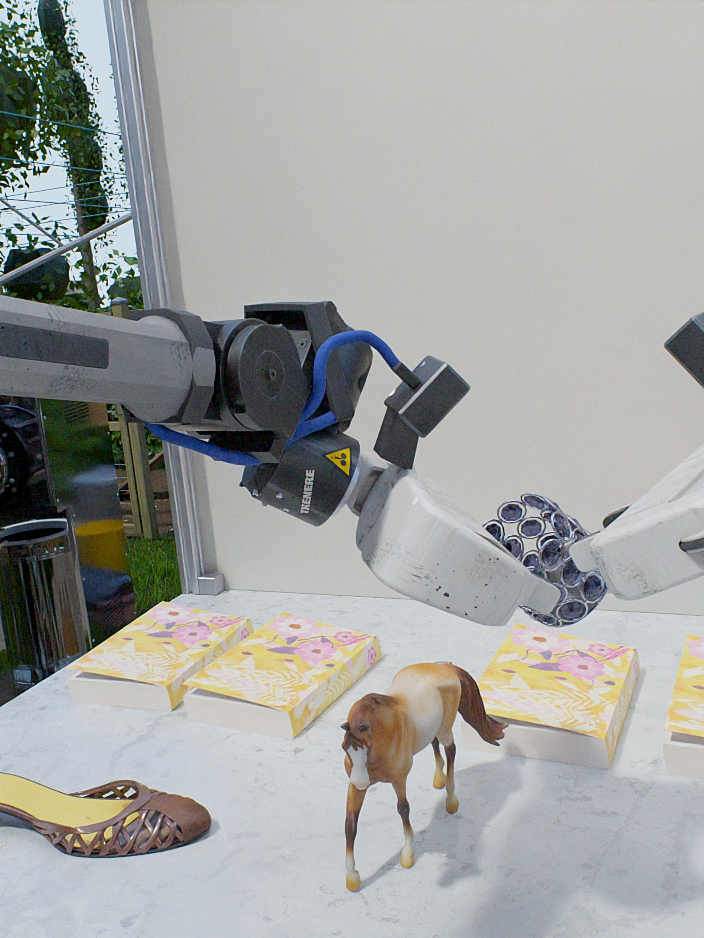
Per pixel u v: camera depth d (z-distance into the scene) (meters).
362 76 1.091
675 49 0.955
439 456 1.158
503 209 1.060
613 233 1.019
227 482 1.293
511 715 0.797
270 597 1.280
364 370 0.554
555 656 0.911
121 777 0.825
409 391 0.531
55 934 0.624
